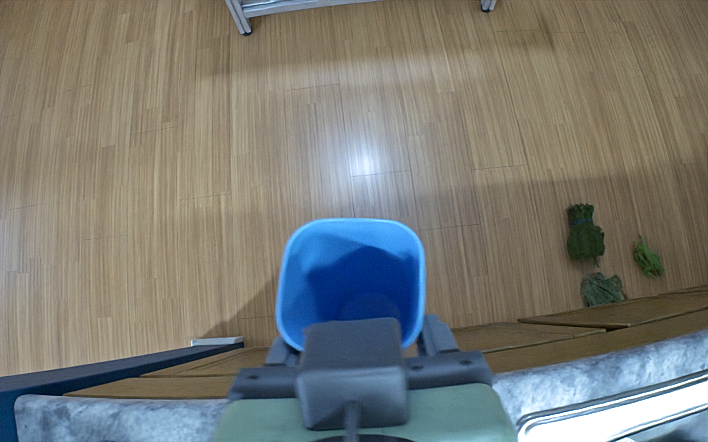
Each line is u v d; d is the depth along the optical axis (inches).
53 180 56.07
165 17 60.24
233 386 5.88
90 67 59.58
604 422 12.77
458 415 4.67
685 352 13.01
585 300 47.59
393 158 52.91
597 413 12.86
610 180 50.38
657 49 53.73
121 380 21.12
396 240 8.17
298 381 4.57
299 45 57.17
